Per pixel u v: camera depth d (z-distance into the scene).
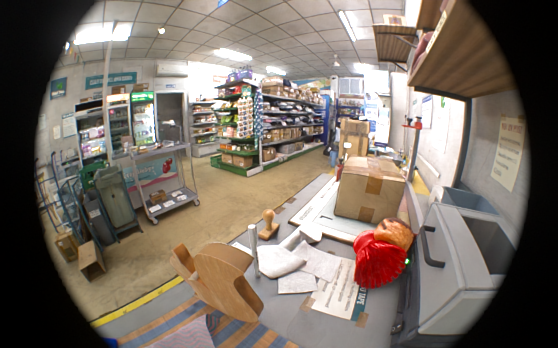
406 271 0.219
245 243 0.375
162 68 3.056
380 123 2.078
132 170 1.558
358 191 0.413
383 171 0.421
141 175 1.681
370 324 0.159
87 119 1.742
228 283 0.134
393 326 0.126
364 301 0.206
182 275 0.189
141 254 1.043
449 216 0.161
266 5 1.765
